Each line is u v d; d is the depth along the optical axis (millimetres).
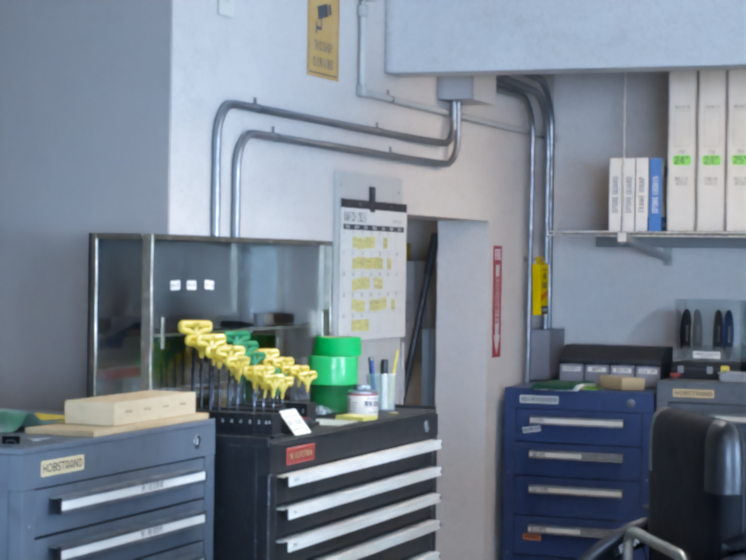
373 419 4636
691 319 7250
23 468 3347
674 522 3120
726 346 7076
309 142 5429
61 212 4799
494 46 5894
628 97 7708
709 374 7033
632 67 5738
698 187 6909
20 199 4843
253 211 5147
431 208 6464
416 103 6246
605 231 7006
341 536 4411
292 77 5371
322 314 5036
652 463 3246
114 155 4742
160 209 4695
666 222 7073
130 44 4724
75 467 3513
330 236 5648
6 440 3438
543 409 7080
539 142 7636
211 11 4889
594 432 7007
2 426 3657
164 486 3790
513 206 7328
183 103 4754
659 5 5702
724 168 6878
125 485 3637
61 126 4798
